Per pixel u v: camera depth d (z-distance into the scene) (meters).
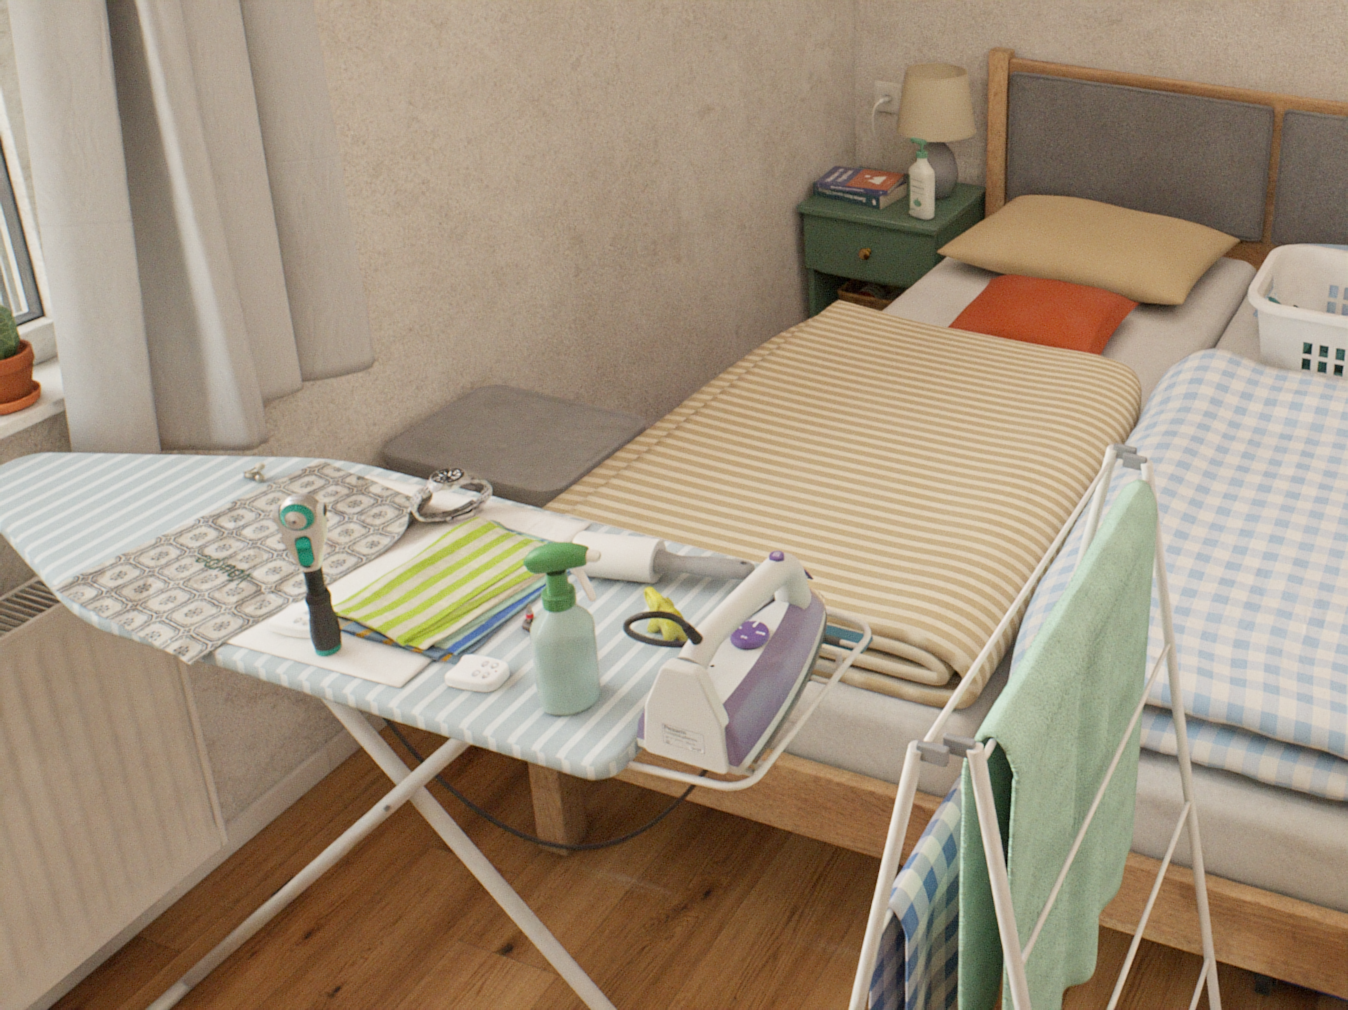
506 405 2.705
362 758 2.624
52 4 1.782
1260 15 3.722
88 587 1.646
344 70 2.372
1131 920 2.047
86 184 1.862
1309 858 1.949
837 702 2.128
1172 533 2.307
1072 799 1.477
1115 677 1.641
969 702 2.076
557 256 2.985
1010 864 1.312
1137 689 1.765
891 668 2.099
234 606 1.626
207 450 2.237
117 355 1.945
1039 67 3.890
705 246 3.530
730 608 1.471
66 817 1.975
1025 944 1.401
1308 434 2.649
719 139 3.511
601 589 1.700
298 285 2.206
